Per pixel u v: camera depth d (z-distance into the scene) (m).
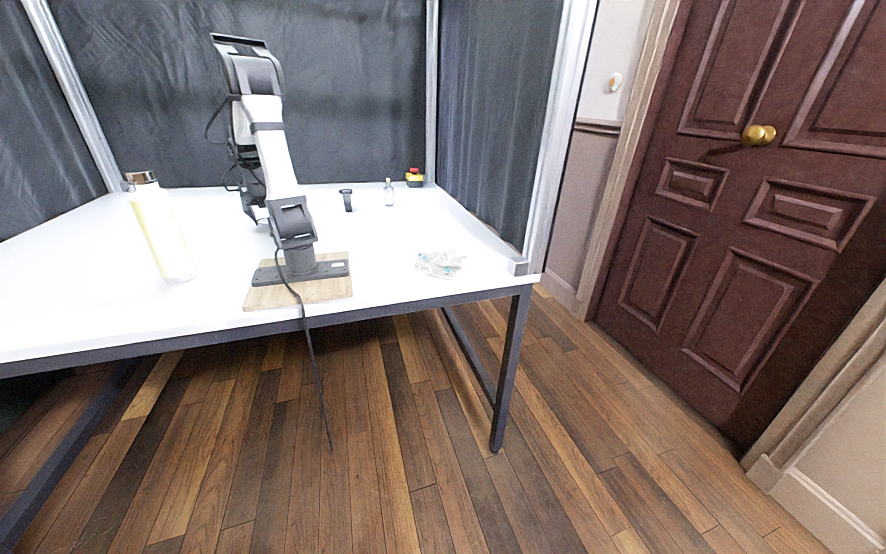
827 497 0.935
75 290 0.635
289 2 1.154
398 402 1.312
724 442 1.226
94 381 1.329
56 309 0.580
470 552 0.889
